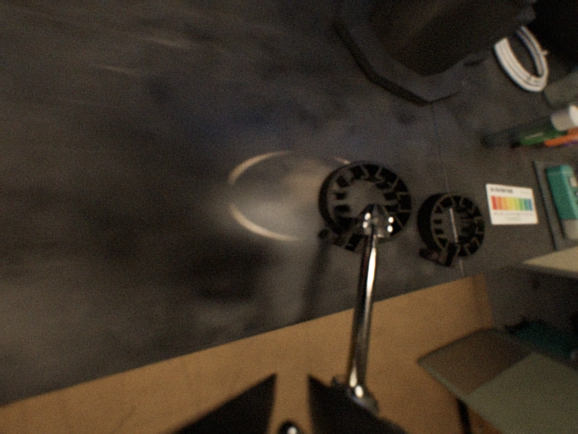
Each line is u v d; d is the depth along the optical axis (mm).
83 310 90
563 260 1153
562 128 187
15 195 88
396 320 1243
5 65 92
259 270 122
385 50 182
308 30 164
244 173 127
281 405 925
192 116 120
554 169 281
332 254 143
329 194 132
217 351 860
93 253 95
